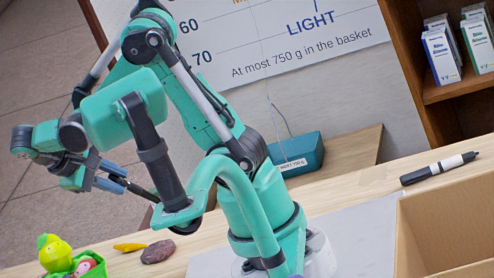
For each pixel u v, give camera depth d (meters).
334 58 4.018
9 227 5.113
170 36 1.891
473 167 2.176
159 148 1.571
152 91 1.590
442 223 1.836
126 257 2.348
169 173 1.587
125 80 1.591
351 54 4.006
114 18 3.670
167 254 2.286
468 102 4.007
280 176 1.971
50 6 7.742
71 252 2.449
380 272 1.969
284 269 1.851
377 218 2.114
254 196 1.807
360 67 4.021
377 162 3.888
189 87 1.853
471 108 4.014
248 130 1.952
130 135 1.622
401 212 1.811
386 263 1.985
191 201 1.610
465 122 4.037
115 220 4.814
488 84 3.531
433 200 1.821
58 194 5.220
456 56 3.596
